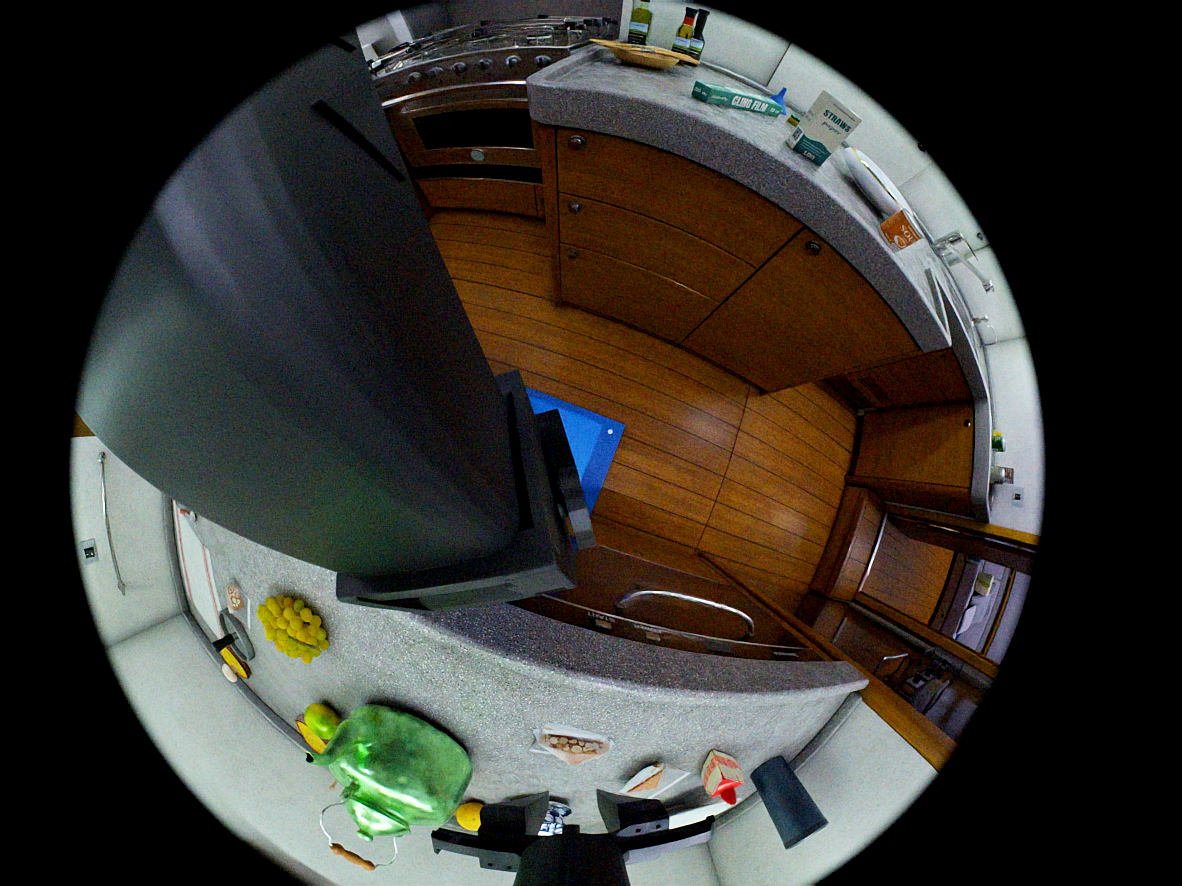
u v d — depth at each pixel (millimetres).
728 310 692
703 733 256
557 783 268
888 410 839
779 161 179
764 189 255
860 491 1003
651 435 1144
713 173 287
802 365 728
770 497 1144
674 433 1141
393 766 169
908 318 246
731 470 1143
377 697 264
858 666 290
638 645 309
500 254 1109
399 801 137
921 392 553
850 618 690
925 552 937
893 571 955
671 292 740
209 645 277
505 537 53
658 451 1147
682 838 57
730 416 1129
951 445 409
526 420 71
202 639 269
